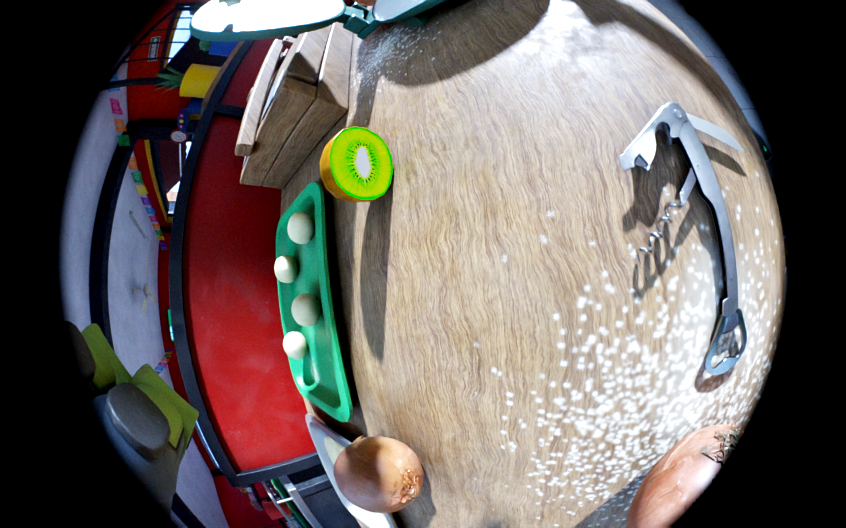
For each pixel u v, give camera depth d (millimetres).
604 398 80
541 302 108
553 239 105
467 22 129
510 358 117
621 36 56
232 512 1281
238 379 298
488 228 128
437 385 148
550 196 105
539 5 86
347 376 215
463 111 137
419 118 162
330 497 301
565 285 100
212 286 305
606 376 81
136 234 1662
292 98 185
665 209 63
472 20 126
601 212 88
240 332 329
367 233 197
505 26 109
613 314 83
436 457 145
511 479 104
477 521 111
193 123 1401
